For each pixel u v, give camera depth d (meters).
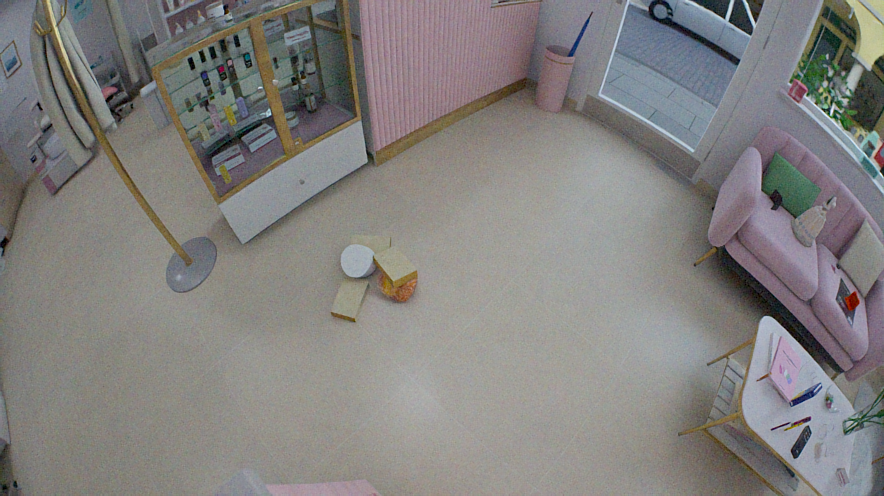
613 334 1.337
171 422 0.963
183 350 1.154
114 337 1.115
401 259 1.360
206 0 1.669
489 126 2.156
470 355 1.267
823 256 1.128
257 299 1.339
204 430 0.979
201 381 1.092
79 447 0.734
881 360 0.671
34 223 1.483
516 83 2.387
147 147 2.021
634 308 1.414
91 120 0.658
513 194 1.786
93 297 1.214
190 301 1.295
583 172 1.944
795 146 1.166
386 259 1.358
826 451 0.572
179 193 1.702
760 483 0.873
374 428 1.082
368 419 1.099
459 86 1.938
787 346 0.819
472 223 1.650
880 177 0.859
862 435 0.803
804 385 0.749
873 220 0.885
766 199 1.320
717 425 0.945
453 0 1.439
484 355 1.269
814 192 1.137
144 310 1.231
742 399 0.753
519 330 1.337
